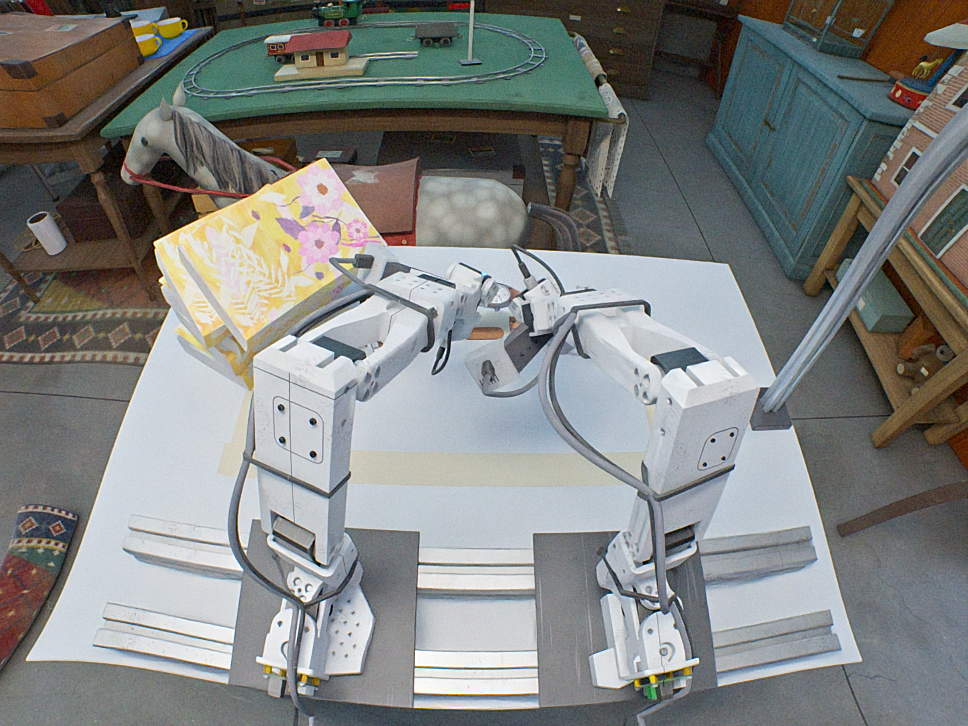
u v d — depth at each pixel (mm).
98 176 1269
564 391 608
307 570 328
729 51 2996
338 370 252
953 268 1155
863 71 1656
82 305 1688
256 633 375
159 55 1487
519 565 440
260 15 2532
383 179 941
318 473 270
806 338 498
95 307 1683
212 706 926
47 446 1300
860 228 1728
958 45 1240
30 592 984
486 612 446
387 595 409
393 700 351
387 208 919
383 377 297
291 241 524
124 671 946
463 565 439
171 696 927
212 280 469
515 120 1266
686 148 2610
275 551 330
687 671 307
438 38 1428
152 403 565
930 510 1290
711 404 245
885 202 1387
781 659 374
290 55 1349
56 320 1633
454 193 961
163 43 1593
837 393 1584
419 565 440
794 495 525
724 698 985
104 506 473
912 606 1107
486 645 426
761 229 2155
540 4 2544
